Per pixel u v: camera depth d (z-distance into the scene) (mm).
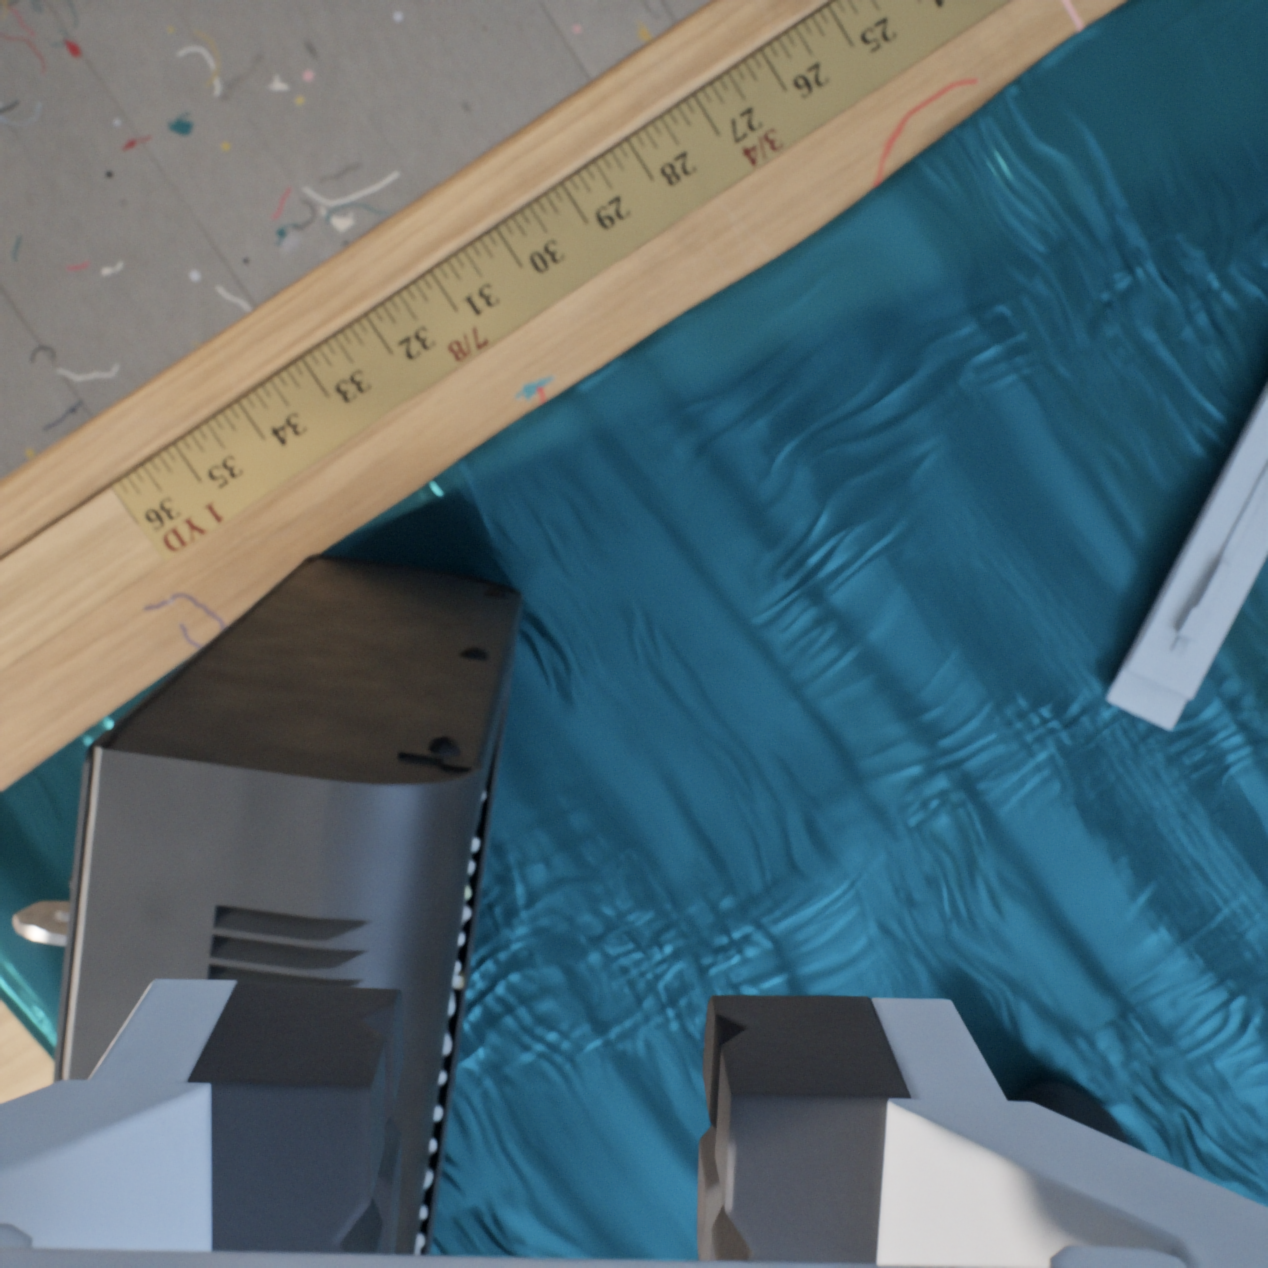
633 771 609
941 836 616
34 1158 80
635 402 586
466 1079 627
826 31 568
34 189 1455
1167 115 575
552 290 580
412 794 336
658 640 601
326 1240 93
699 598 599
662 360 584
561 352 584
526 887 615
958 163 575
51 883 608
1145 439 594
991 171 576
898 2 567
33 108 1443
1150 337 588
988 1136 87
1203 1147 640
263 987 104
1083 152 576
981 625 603
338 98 1449
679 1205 638
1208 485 597
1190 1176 83
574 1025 624
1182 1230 77
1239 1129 639
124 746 336
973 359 587
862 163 576
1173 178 579
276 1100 91
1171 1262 74
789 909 619
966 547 598
